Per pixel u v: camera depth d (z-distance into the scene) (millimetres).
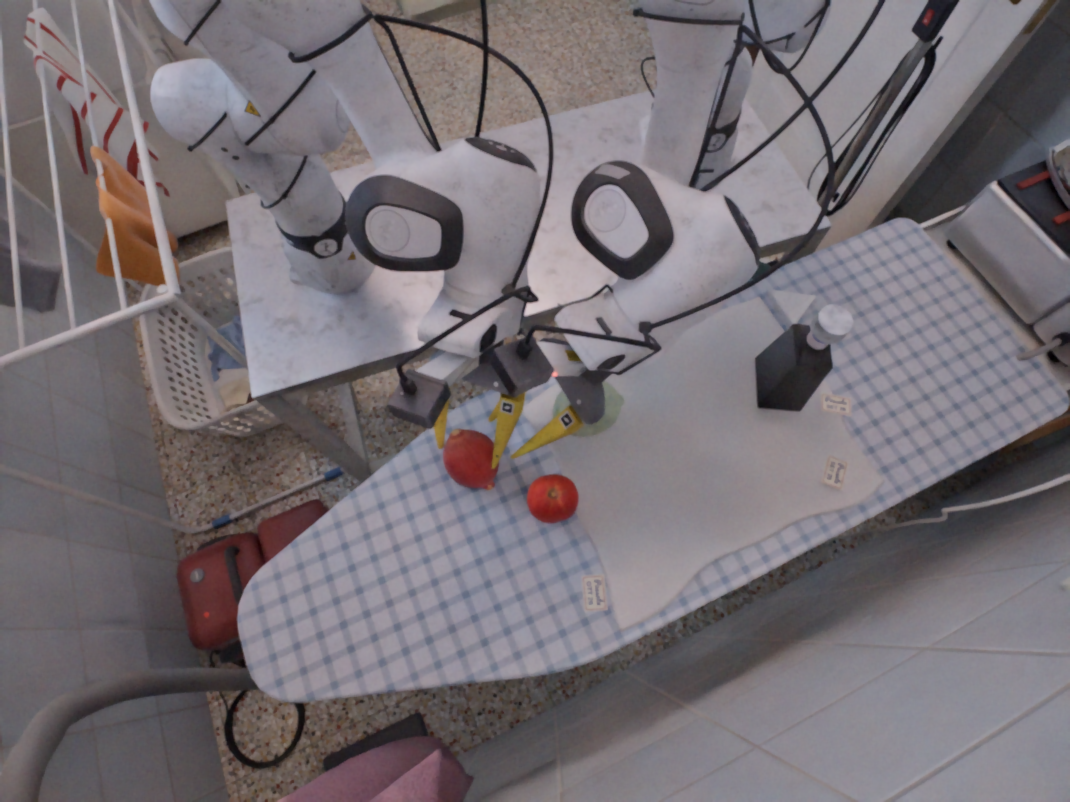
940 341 804
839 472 730
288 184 798
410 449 755
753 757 490
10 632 967
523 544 704
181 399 1572
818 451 743
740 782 453
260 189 788
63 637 1074
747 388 780
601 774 658
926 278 846
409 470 744
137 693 679
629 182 494
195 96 672
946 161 1550
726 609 1487
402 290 1003
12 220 870
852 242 874
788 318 807
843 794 358
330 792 497
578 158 1116
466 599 680
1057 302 767
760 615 1226
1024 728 328
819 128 453
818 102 1708
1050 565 587
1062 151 766
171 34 1855
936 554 932
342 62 517
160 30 1832
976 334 807
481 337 520
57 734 535
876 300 832
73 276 1631
